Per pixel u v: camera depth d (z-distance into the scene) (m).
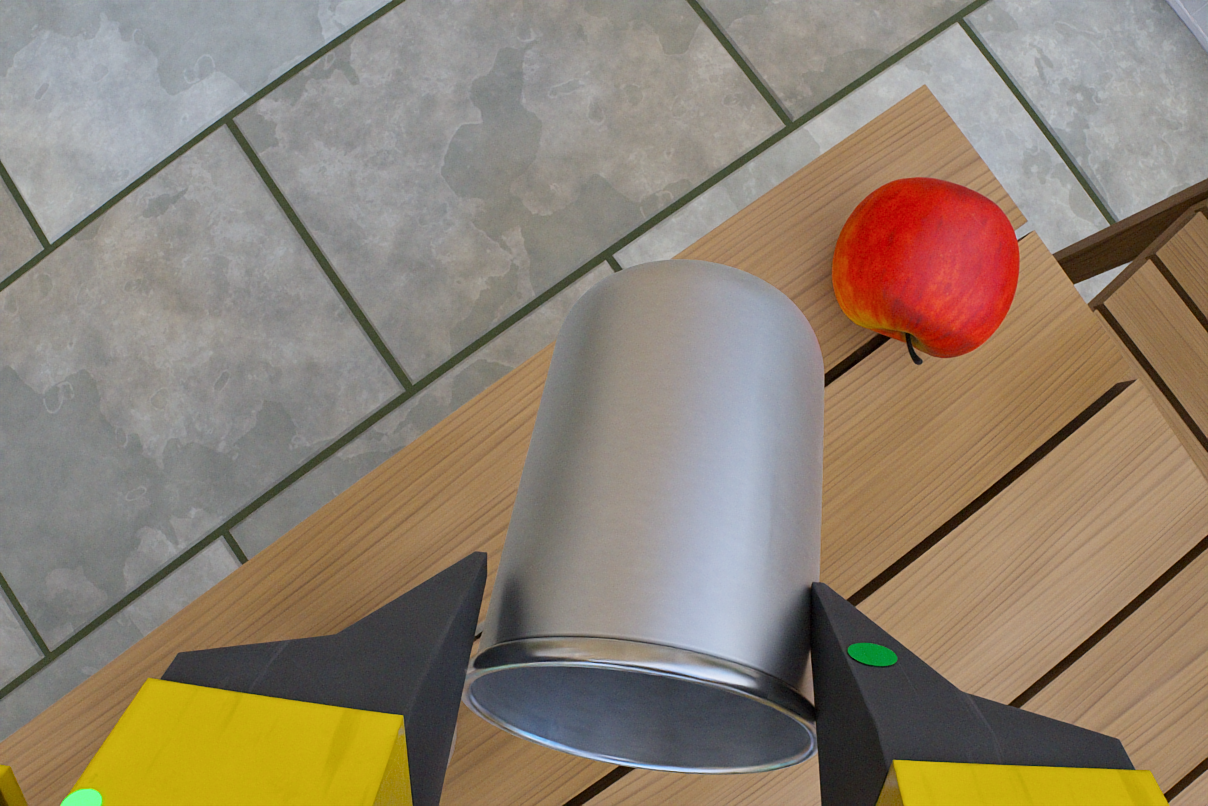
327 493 1.092
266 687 0.119
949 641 0.370
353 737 0.109
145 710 0.110
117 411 1.093
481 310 1.113
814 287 0.380
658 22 1.145
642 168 1.130
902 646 0.146
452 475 0.371
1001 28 1.156
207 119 1.123
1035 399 0.378
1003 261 0.317
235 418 1.096
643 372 0.183
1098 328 0.381
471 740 0.363
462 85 1.134
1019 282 0.382
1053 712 0.369
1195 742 0.369
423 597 0.151
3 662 1.067
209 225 1.112
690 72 1.141
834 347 0.378
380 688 0.121
